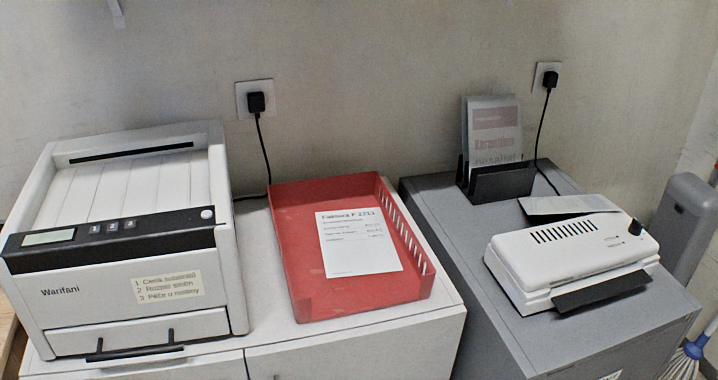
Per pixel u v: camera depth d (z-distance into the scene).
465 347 0.935
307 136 1.087
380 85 1.067
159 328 0.706
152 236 0.623
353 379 0.847
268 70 0.980
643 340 0.791
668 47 1.231
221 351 0.748
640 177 1.499
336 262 0.921
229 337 0.770
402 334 0.812
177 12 0.866
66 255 0.599
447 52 1.065
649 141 1.418
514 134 1.133
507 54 1.108
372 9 0.968
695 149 1.439
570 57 1.159
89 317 0.662
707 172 1.399
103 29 0.839
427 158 1.208
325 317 0.802
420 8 0.992
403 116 1.125
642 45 1.201
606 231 0.901
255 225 1.023
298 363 0.781
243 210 1.068
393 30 1.005
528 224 1.052
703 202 1.245
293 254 0.942
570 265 0.819
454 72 1.097
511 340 0.779
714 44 1.277
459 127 1.184
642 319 0.801
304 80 1.013
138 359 0.720
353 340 0.785
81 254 0.605
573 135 1.305
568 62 1.166
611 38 1.161
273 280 0.886
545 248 0.860
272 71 0.984
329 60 1.004
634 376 0.879
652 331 0.784
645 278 0.837
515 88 1.166
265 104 1.009
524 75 1.152
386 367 0.854
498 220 1.064
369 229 1.009
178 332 0.721
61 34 0.817
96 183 0.787
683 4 1.163
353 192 1.100
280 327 0.792
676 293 0.852
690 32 1.224
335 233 0.997
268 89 0.993
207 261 0.666
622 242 0.871
